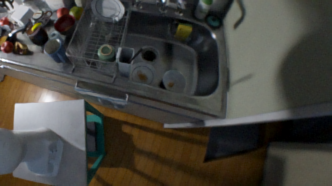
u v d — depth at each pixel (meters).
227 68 0.374
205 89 0.468
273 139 0.583
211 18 0.445
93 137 1.038
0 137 0.235
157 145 1.059
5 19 0.842
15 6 0.849
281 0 0.118
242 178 0.633
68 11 0.689
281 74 0.137
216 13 0.433
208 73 0.472
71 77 0.586
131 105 0.727
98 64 0.765
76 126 0.556
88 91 0.585
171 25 0.574
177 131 1.033
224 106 0.347
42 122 0.610
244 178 0.623
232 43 0.352
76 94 1.071
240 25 0.299
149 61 0.685
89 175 0.556
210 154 0.909
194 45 0.582
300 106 0.084
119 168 1.101
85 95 0.619
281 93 0.133
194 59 0.593
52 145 0.510
